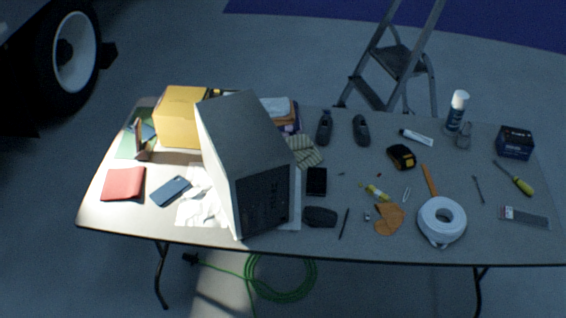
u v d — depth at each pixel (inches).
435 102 94.35
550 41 162.19
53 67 98.53
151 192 58.17
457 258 50.97
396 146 63.91
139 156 61.66
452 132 67.26
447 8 175.29
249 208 49.12
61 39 106.77
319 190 58.04
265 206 50.12
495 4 186.01
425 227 52.56
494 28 164.61
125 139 65.76
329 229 54.41
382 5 172.08
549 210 56.30
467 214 56.10
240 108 52.19
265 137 48.48
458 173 61.75
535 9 189.18
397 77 86.55
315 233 53.94
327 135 64.78
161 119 60.55
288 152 46.81
